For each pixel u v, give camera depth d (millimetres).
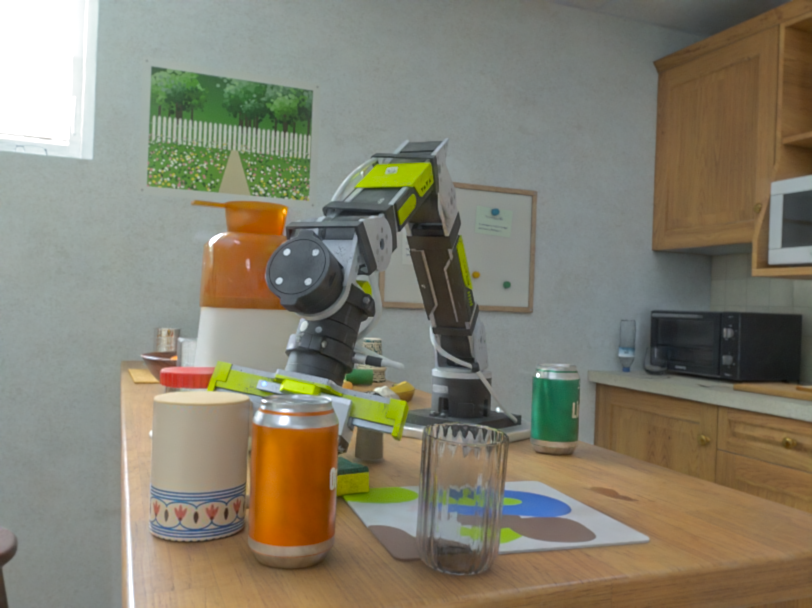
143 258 2187
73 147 2335
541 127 2712
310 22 2374
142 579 495
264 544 521
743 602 578
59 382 2104
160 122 2200
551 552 582
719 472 2225
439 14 2548
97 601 2149
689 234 2718
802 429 1963
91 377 2136
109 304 2153
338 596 479
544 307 2726
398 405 636
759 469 2088
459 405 1082
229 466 588
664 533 644
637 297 2890
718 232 2586
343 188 787
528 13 2685
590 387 2809
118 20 2153
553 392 972
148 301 2194
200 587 485
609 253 2836
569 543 599
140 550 552
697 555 588
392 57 2484
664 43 2927
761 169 2421
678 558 579
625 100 2857
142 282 2187
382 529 618
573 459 953
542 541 602
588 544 598
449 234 940
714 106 2626
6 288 2050
